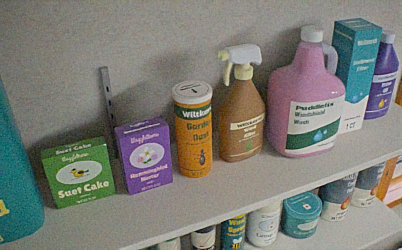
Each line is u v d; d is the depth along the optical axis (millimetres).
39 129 779
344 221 1109
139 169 744
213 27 812
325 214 1106
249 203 736
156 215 721
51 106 764
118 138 699
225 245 1005
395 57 881
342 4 910
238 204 735
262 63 910
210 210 726
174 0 749
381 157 832
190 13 776
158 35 775
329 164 820
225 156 833
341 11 920
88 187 741
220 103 924
